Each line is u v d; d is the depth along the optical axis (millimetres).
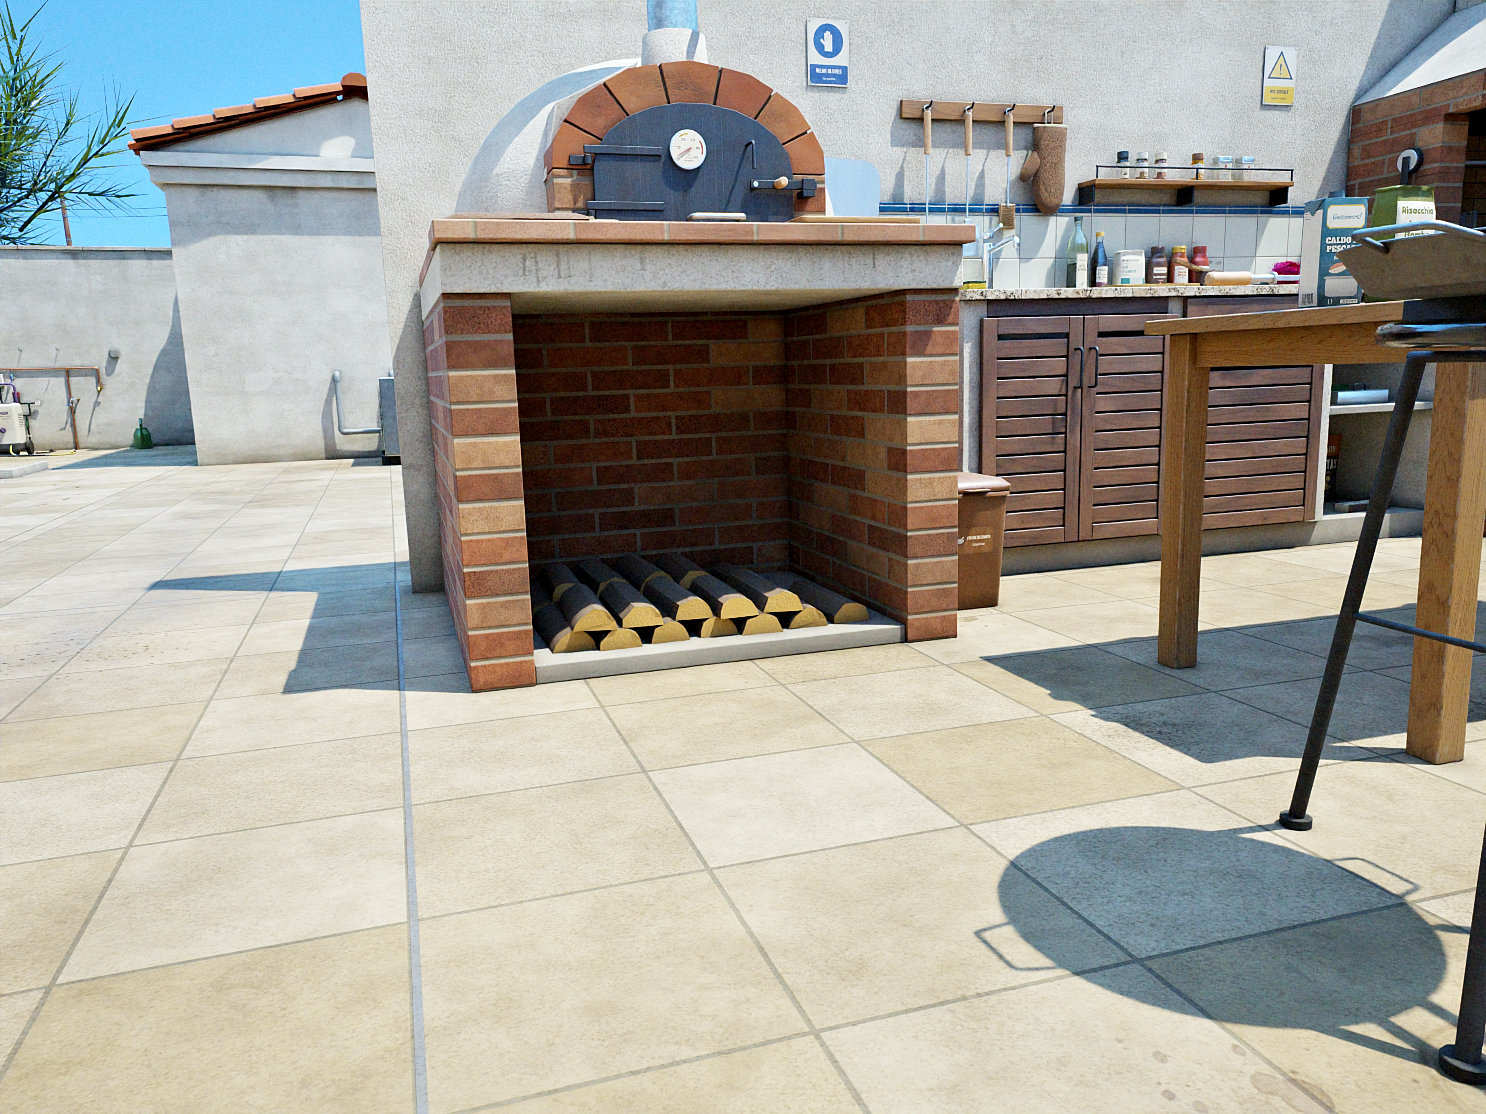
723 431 3351
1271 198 4277
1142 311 3504
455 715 2248
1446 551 1773
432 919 1407
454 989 1246
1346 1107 1013
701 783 1835
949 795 1752
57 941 1390
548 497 3219
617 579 2939
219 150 8962
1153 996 1191
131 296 12209
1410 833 1573
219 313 9187
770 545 3456
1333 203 1960
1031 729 2052
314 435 9556
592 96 2441
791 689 2353
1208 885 1434
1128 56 4011
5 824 1768
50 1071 1128
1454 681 1805
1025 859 1522
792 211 2604
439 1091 1071
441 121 3342
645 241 2312
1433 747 1825
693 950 1311
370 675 2573
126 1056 1147
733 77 2529
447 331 2264
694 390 3303
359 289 9483
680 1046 1127
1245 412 3666
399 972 1285
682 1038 1140
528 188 2573
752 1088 1059
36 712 2371
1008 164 3874
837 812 1699
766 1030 1149
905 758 1922
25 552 4692
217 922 1421
